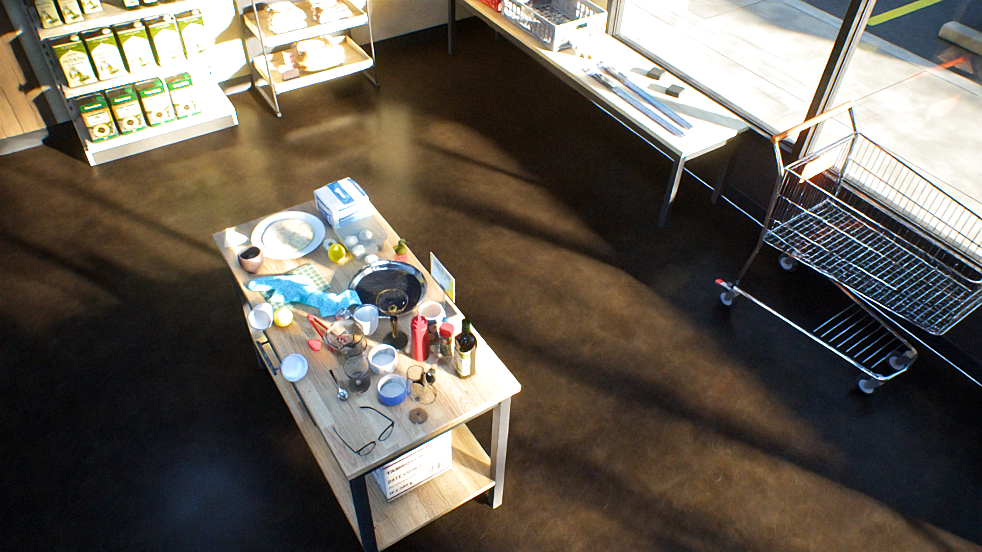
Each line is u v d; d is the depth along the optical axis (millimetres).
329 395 2206
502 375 2281
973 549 2750
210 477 2867
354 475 2032
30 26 4034
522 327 3487
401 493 2590
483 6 4779
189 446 2964
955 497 2905
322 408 2172
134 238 3856
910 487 2931
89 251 3774
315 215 2813
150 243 3832
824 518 2822
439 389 2235
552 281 3720
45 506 2759
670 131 3766
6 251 3755
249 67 4898
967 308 2804
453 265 3783
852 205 3570
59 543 2658
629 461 2977
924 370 3372
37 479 2838
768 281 3769
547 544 2712
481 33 5686
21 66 4123
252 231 2735
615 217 4107
